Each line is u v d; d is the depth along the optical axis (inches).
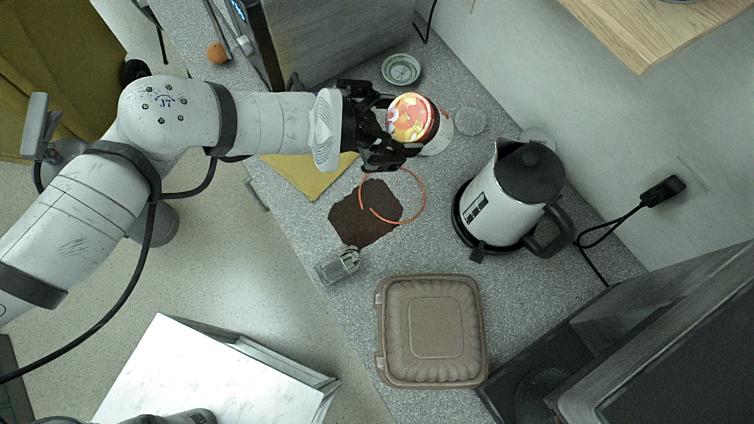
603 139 29.96
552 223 34.13
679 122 24.32
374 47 38.38
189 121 14.62
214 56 38.05
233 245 70.20
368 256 32.95
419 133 21.87
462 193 34.17
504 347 30.58
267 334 65.04
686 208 26.93
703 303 16.43
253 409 35.98
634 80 25.42
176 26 41.22
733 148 22.43
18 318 65.50
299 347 64.40
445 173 35.68
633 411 13.75
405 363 27.30
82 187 12.99
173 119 14.19
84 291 67.14
